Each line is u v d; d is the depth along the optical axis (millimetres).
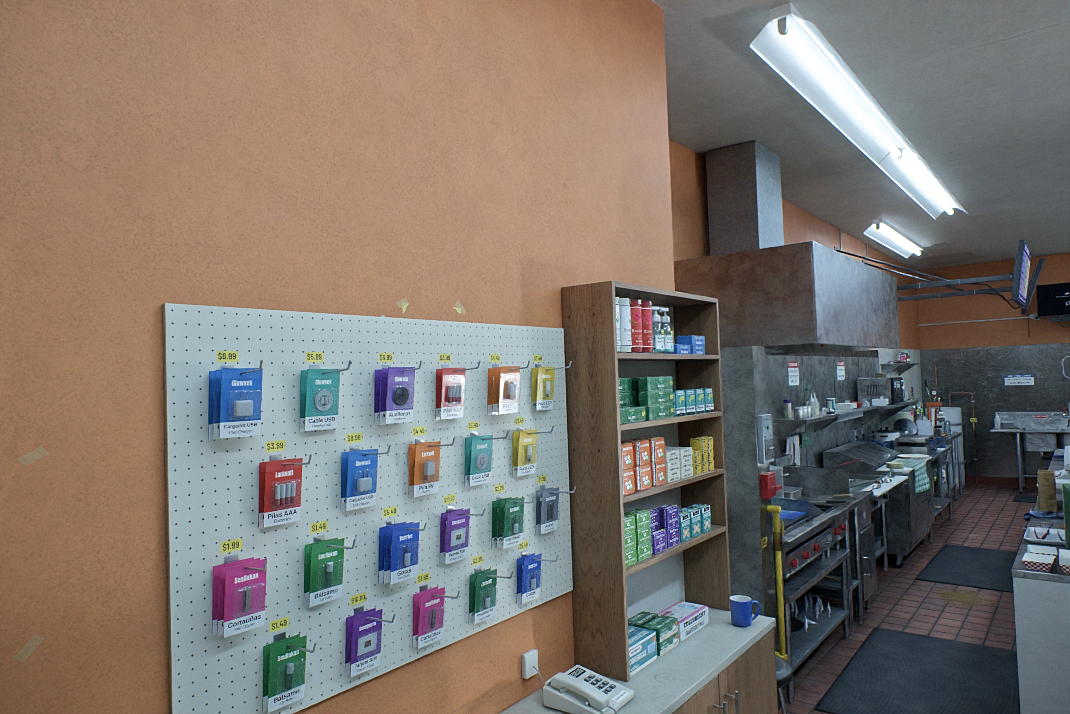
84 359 1233
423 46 1916
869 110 4197
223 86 1459
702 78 3782
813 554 4340
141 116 1328
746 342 4007
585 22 2566
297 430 1541
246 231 1484
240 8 1497
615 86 2713
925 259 10374
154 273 1333
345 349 1651
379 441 1716
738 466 3879
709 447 2799
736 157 4877
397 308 1800
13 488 1143
